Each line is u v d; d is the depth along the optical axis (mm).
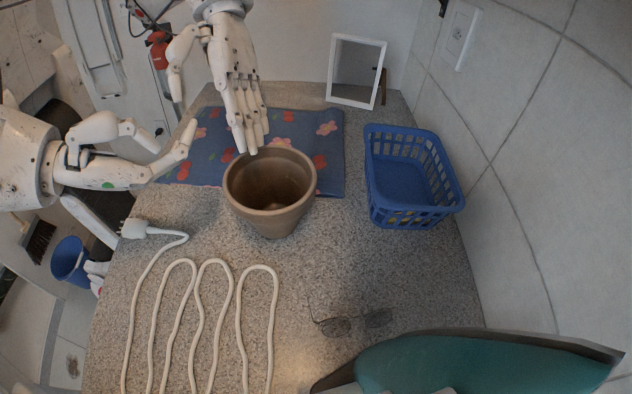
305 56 598
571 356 56
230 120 262
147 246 318
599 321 118
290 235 355
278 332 270
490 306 282
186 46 209
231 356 245
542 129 209
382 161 461
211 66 243
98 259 672
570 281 163
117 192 465
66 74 263
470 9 290
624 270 104
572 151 170
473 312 294
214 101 565
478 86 323
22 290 815
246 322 273
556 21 155
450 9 365
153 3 345
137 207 357
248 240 344
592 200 147
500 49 260
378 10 499
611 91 114
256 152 297
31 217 698
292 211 266
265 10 495
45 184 136
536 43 194
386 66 620
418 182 435
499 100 280
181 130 488
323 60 609
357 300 303
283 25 529
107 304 252
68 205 362
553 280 186
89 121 140
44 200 145
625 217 109
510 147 266
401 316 291
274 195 371
